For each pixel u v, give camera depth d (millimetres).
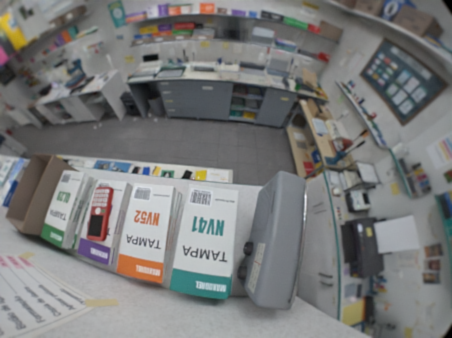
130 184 293
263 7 1231
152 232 224
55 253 186
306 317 119
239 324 123
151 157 2208
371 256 710
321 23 1159
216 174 1161
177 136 2419
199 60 2086
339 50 1334
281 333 98
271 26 1446
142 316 115
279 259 148
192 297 195
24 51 1072
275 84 1750
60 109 2305
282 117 2270
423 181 489
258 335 100
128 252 204
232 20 1459
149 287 204
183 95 2090
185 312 144
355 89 1219
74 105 2134
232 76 1848
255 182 2040
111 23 1381
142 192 257
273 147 2355
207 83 1870
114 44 1712
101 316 89
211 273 179
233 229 211
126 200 277
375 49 780
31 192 228
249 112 2414
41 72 1667
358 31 909
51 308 61
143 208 243
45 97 2024
